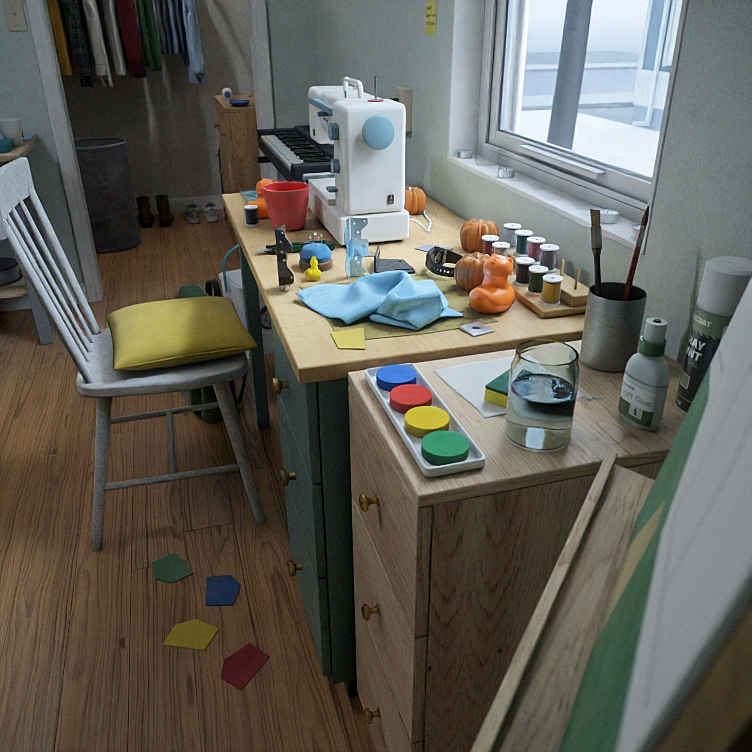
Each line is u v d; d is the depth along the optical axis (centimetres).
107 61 388.6
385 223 152.6
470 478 79.1
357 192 147.8
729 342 45.6
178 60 441.3
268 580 168.5
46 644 151.7
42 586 167.1
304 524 129.3
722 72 91.6
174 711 137.0
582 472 81.9
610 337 99.5
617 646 35.5
